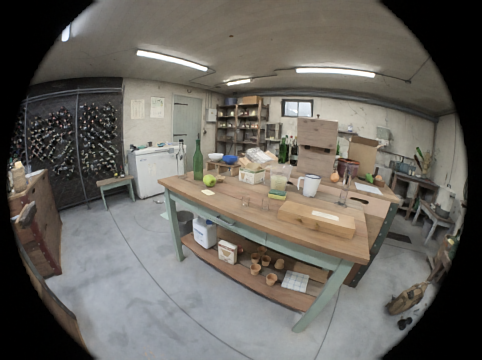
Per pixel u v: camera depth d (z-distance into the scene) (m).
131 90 2.295
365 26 0.582
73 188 1.767
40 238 0.530
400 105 1.776
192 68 2.255
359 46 0.926
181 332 0.654
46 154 1.226
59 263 0.731
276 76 2.554
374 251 0.816
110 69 1.575
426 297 0.400
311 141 1.048
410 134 1.850
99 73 1.557
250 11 0.829
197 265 1.293
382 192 0.827
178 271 1.191
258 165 1.163
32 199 0.547
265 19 0.932
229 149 4.793
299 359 0.461
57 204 1.485
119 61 1.431
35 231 0.493
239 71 2.453
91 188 2.073
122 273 1.012
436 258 0.637
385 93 1.804
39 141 1.056
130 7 0.512
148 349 0.461
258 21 0.977
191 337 0.631
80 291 0.638
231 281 1.147
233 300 0.964
